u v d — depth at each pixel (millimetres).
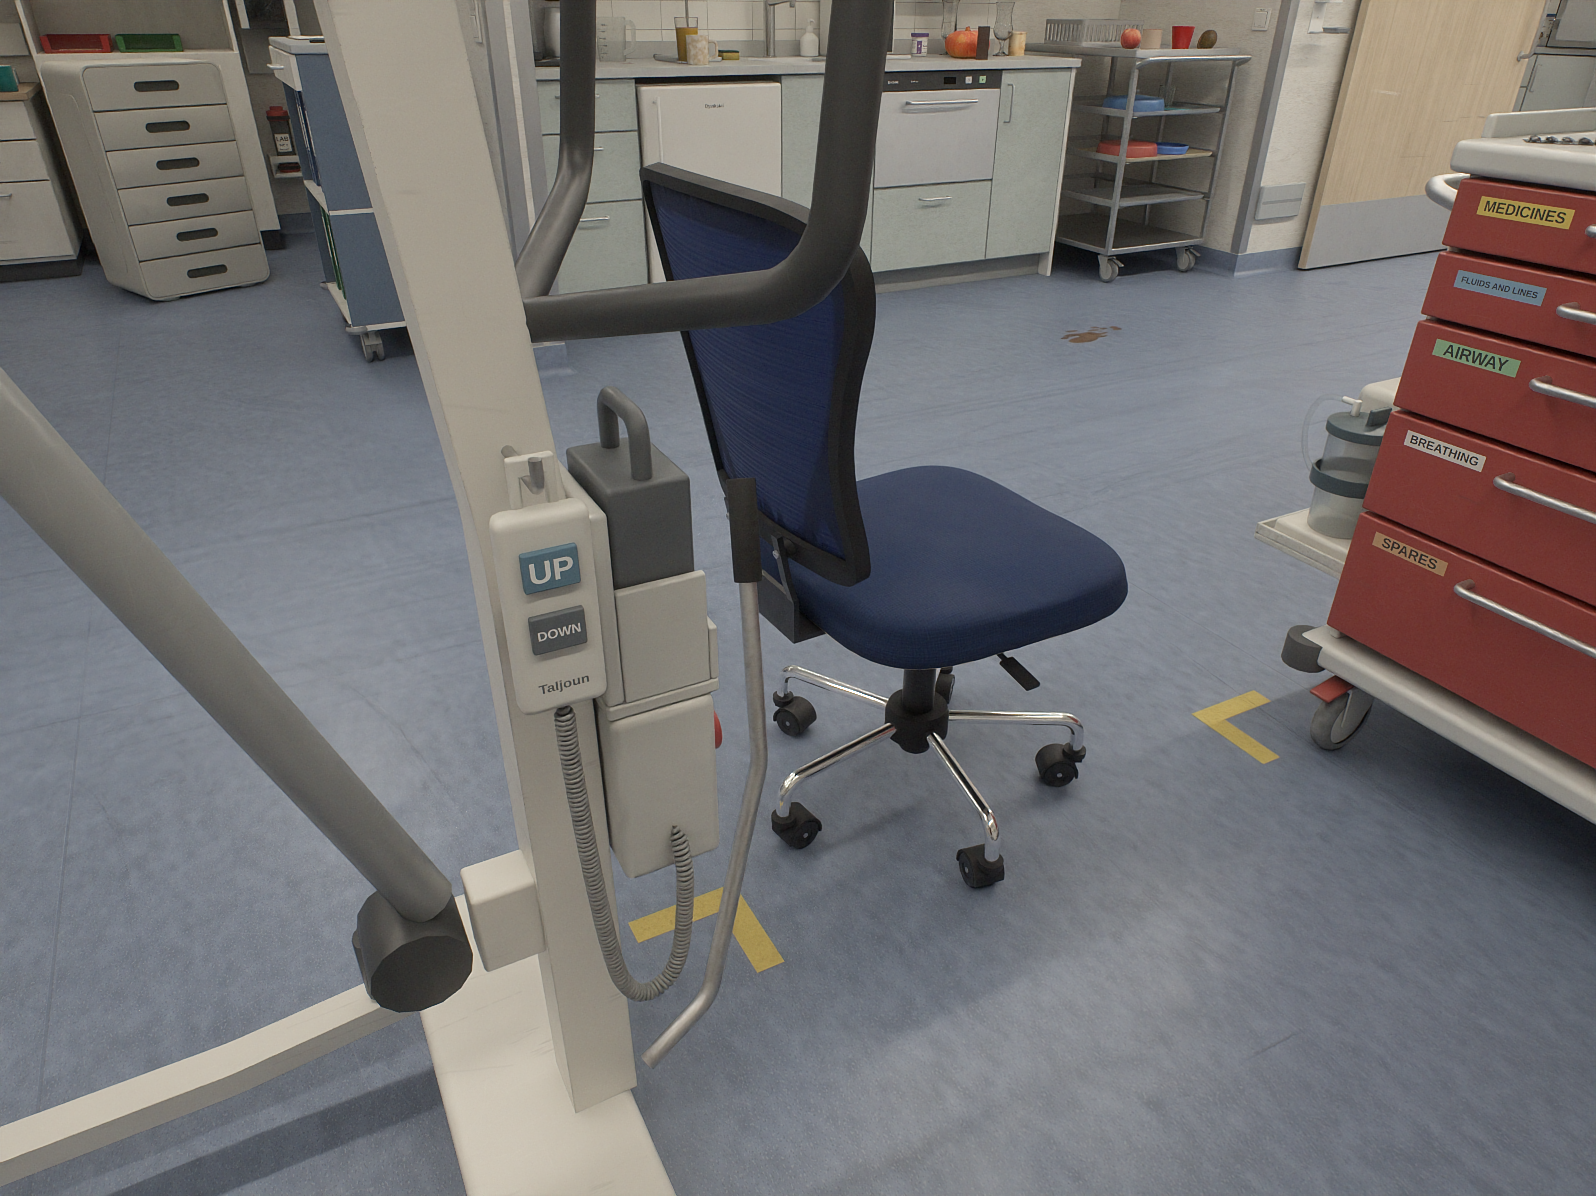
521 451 646
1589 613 1334
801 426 1131
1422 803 1659
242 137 4898
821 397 1078
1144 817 1626
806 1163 1137
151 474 2758
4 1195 1100
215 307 4240
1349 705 1705
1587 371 1271
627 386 3416
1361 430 1622
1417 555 1520
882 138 4140
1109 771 1722
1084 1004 1321
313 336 3890
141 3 4850
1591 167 1214
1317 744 1761
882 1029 1286
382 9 511
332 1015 1142
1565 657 1372
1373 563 1586
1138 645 2061
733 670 1973
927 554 1387
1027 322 4140
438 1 520
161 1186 1110
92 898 1463
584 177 785
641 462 680
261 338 3862
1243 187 4704
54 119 4114
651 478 690
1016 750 1769
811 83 3906
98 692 1894
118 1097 1067
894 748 1771
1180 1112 1193
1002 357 3729
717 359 1231
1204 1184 1121
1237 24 4543
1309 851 1563
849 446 1097
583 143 787
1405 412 1502
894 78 4051
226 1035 1272
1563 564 1347
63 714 1836
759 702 1028
